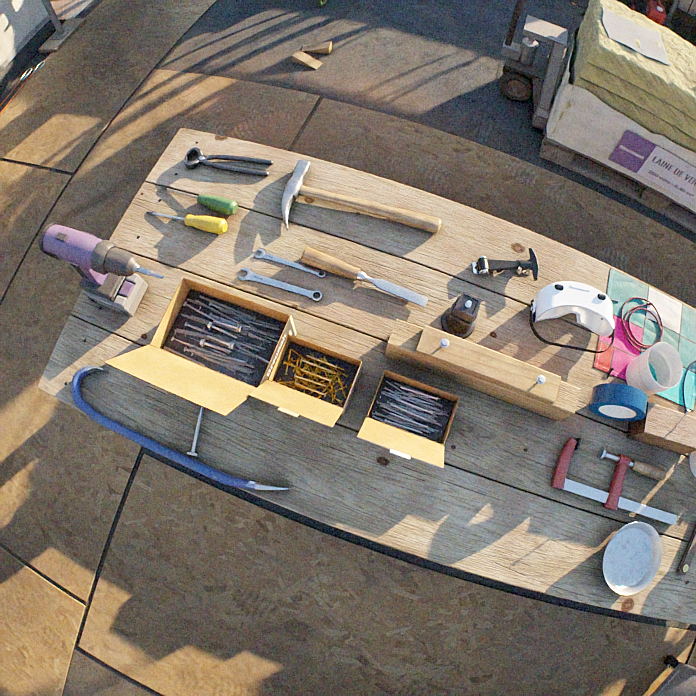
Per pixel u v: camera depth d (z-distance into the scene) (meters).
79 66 2.355
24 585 1.594
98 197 2.061
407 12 2.421
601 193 2.067
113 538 1.665
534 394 0.851
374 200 1.066
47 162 2.141
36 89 2.326
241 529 1.684
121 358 0.777
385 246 1.035
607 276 1.020
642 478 0.899
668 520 0.859
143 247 1.042
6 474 1.720
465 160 2.088
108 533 1.670
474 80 2.252
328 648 1.566
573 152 1.984
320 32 2.360
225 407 0.744
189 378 0.799
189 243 1.042
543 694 1.487
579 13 2.504
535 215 2.014
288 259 1.029
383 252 1.034
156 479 1.728
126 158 2.119
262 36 2.359
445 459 0.919
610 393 0.847
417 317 0.993
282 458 0.921
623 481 0.899
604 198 2.048
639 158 1.801
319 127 2.140
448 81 2.245
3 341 1.877
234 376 0.911
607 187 2.078
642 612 0.820
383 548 1.674
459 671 1.532
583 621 1.566
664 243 1.991
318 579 1.636
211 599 1.612
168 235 1.049
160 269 1.027
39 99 2.294
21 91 2.335
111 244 0.783
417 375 0.962
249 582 1.632
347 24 2.381
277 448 0.926
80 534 1.665
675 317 0.993
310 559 1.656
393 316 0.994
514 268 1.000
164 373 0.783
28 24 2.220
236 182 1.084
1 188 2.113
